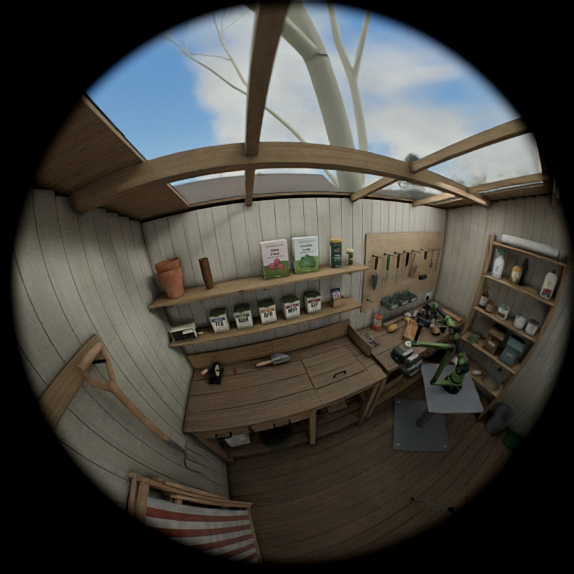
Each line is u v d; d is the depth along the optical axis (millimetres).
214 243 983
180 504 296
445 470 680
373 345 1360
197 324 1124
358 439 1245
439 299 1788
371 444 1167
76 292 325
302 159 496
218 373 1140
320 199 1070
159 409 623
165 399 712
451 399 840
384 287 1491
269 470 1038
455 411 744
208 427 774
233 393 1027
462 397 813
